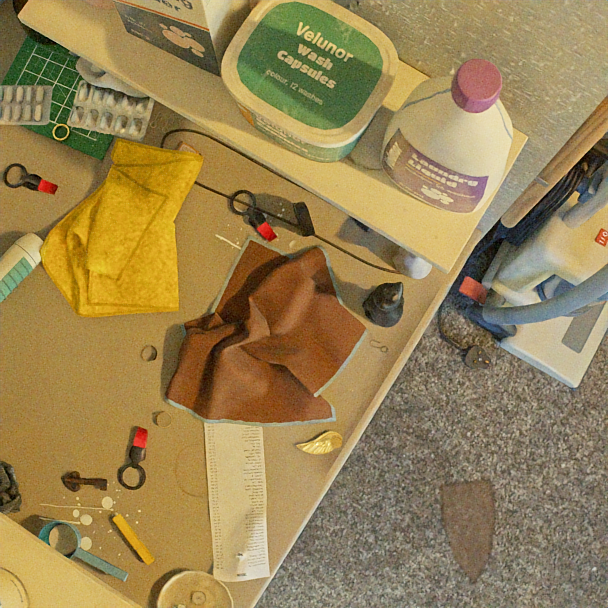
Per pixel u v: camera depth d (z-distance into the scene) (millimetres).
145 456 1179
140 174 1225
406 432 2074
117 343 1204
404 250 1158
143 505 1175
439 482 2058
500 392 2083
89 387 1196
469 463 2063
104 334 1205
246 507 1171
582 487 2052
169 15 777
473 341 2100
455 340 2101
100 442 1187
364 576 2032
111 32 882
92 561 1134
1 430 1190
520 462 2062
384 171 853
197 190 1230
